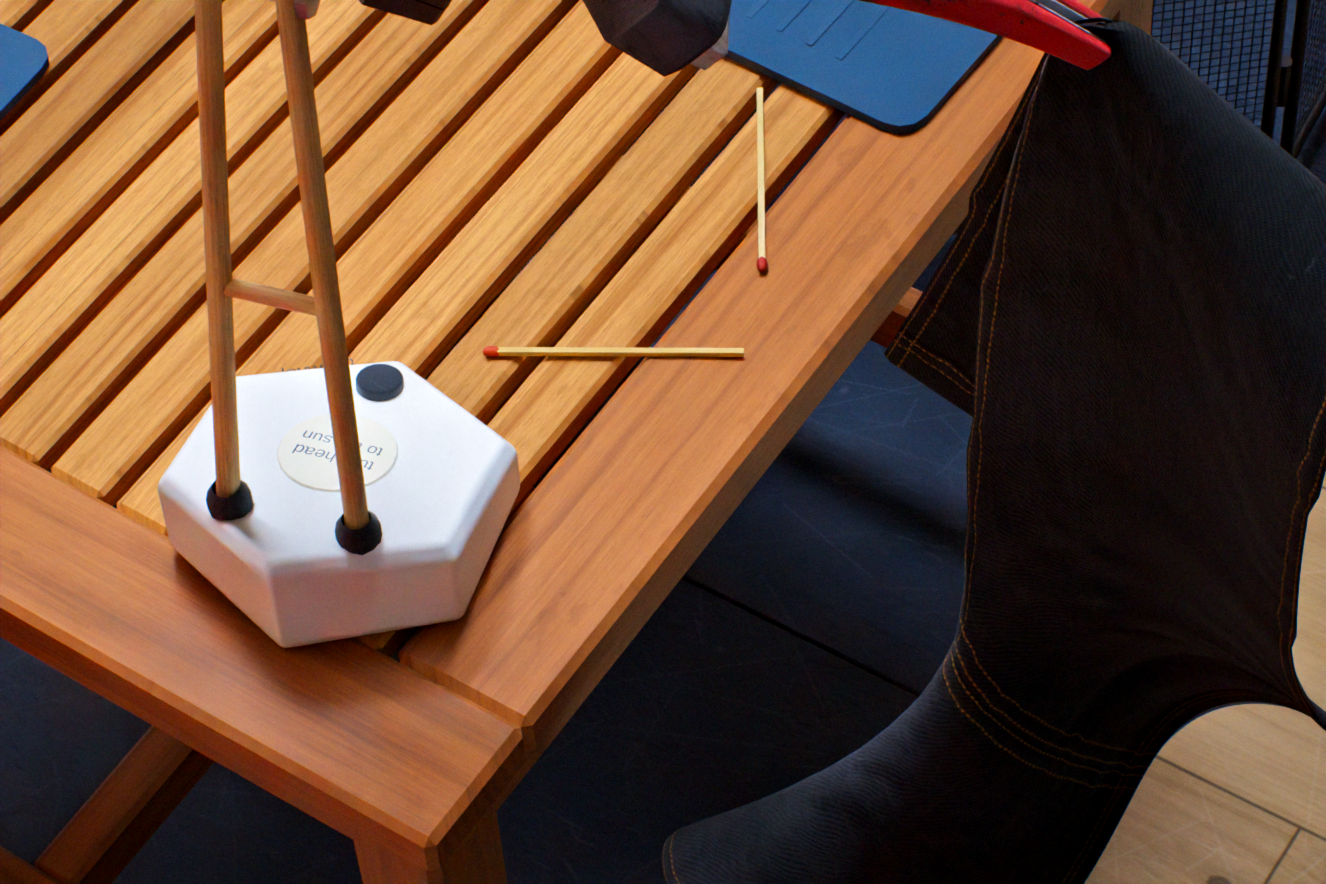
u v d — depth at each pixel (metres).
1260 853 1.642
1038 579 1.146
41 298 1.293
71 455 1.244
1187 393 1.017
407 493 1.176
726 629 1.727
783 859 1.237
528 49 1.376
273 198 1.319
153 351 1.285
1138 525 1.097
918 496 1.774
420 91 1.352
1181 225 0.973
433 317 1.278
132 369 1.277
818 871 1.230
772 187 1.317
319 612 1.168
